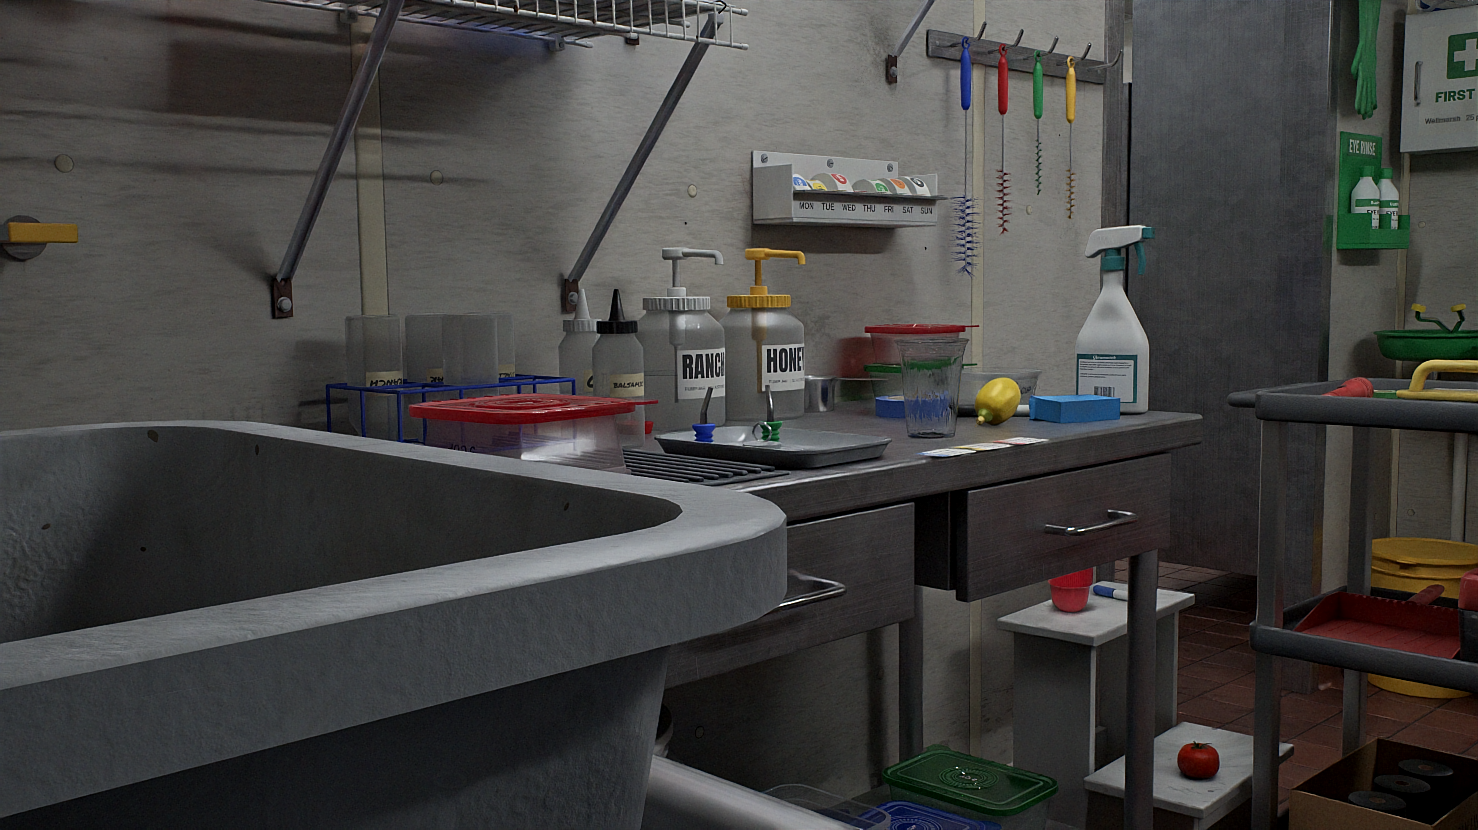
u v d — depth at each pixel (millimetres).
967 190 2463
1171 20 4362
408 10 1626
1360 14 3449
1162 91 4403
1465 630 2069
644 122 1932
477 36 1734
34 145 1385
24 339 1390
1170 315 4445
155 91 1463
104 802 236
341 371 1634
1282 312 3582
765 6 2082
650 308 1854
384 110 1651
